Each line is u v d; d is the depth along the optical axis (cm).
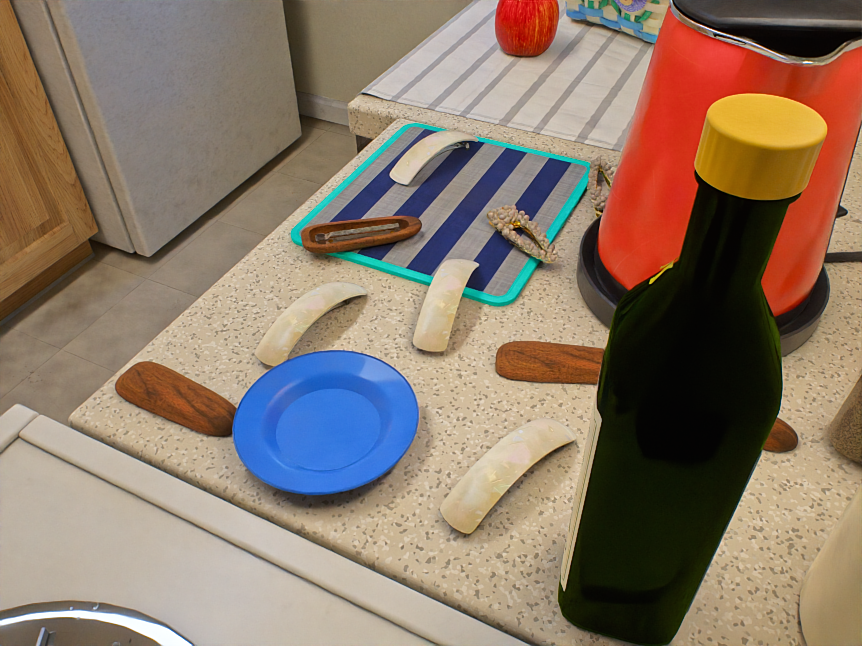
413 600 38.9
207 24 197.9
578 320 54.9
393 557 41.0
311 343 53.6
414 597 39.0
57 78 174.1
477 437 47.1
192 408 47.8
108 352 183.6
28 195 180.2
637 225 49.6
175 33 188.8
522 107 79.4
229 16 204.4
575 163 70.3
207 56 201.4
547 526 42.3
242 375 51.4
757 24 40.1
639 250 50.1
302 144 257.1
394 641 37.8
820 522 42.2
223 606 39.3
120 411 49.2
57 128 181.7
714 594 39.2
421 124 76.4
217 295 57.7
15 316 194.0
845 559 33.1
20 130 173.7
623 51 89.5
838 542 34.3
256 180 240.6
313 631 38.3
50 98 180.1
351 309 56.2
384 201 66.1
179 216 210.2
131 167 188.9
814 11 40.1
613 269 53.2
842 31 39.9
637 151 48.3
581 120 77.1
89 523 43.2
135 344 185.5
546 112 78.5
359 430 47.0
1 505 44.2
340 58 251.4
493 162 70.7
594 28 94.8
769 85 39.8
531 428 45.2
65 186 188.9
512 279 57.9
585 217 64.5
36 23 165.5
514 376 50.3
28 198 180.4
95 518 43.4
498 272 58.5
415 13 228.2
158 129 193.3
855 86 41.2
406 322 55.0
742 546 41.2
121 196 191.9
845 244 61.0
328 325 55.0
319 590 39.9
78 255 207.4
